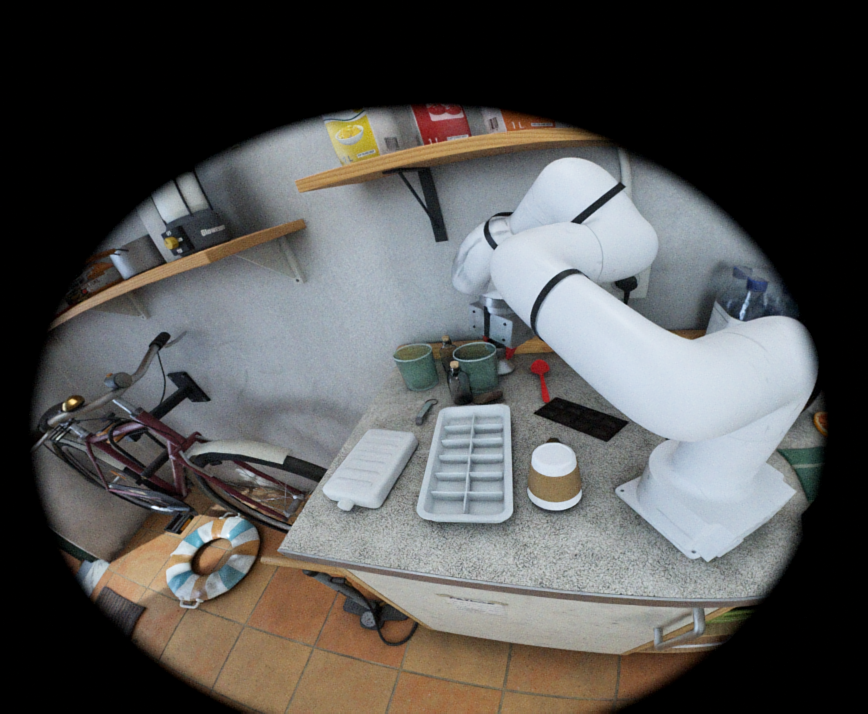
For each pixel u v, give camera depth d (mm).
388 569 402
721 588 297
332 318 827
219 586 1312
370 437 564
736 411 179
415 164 390
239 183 589
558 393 607
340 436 1247
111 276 731
